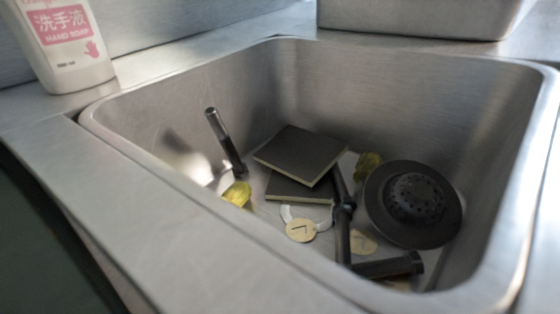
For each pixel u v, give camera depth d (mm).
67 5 305
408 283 295
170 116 373
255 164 481
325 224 365
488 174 324
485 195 248
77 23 316
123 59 438
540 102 233
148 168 203
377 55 391
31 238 227
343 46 416
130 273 136
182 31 516
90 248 476
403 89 388
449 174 395
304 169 417
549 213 145
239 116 465
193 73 381
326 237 350
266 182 442
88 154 224
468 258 171
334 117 477
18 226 238
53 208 469
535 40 352
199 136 417
